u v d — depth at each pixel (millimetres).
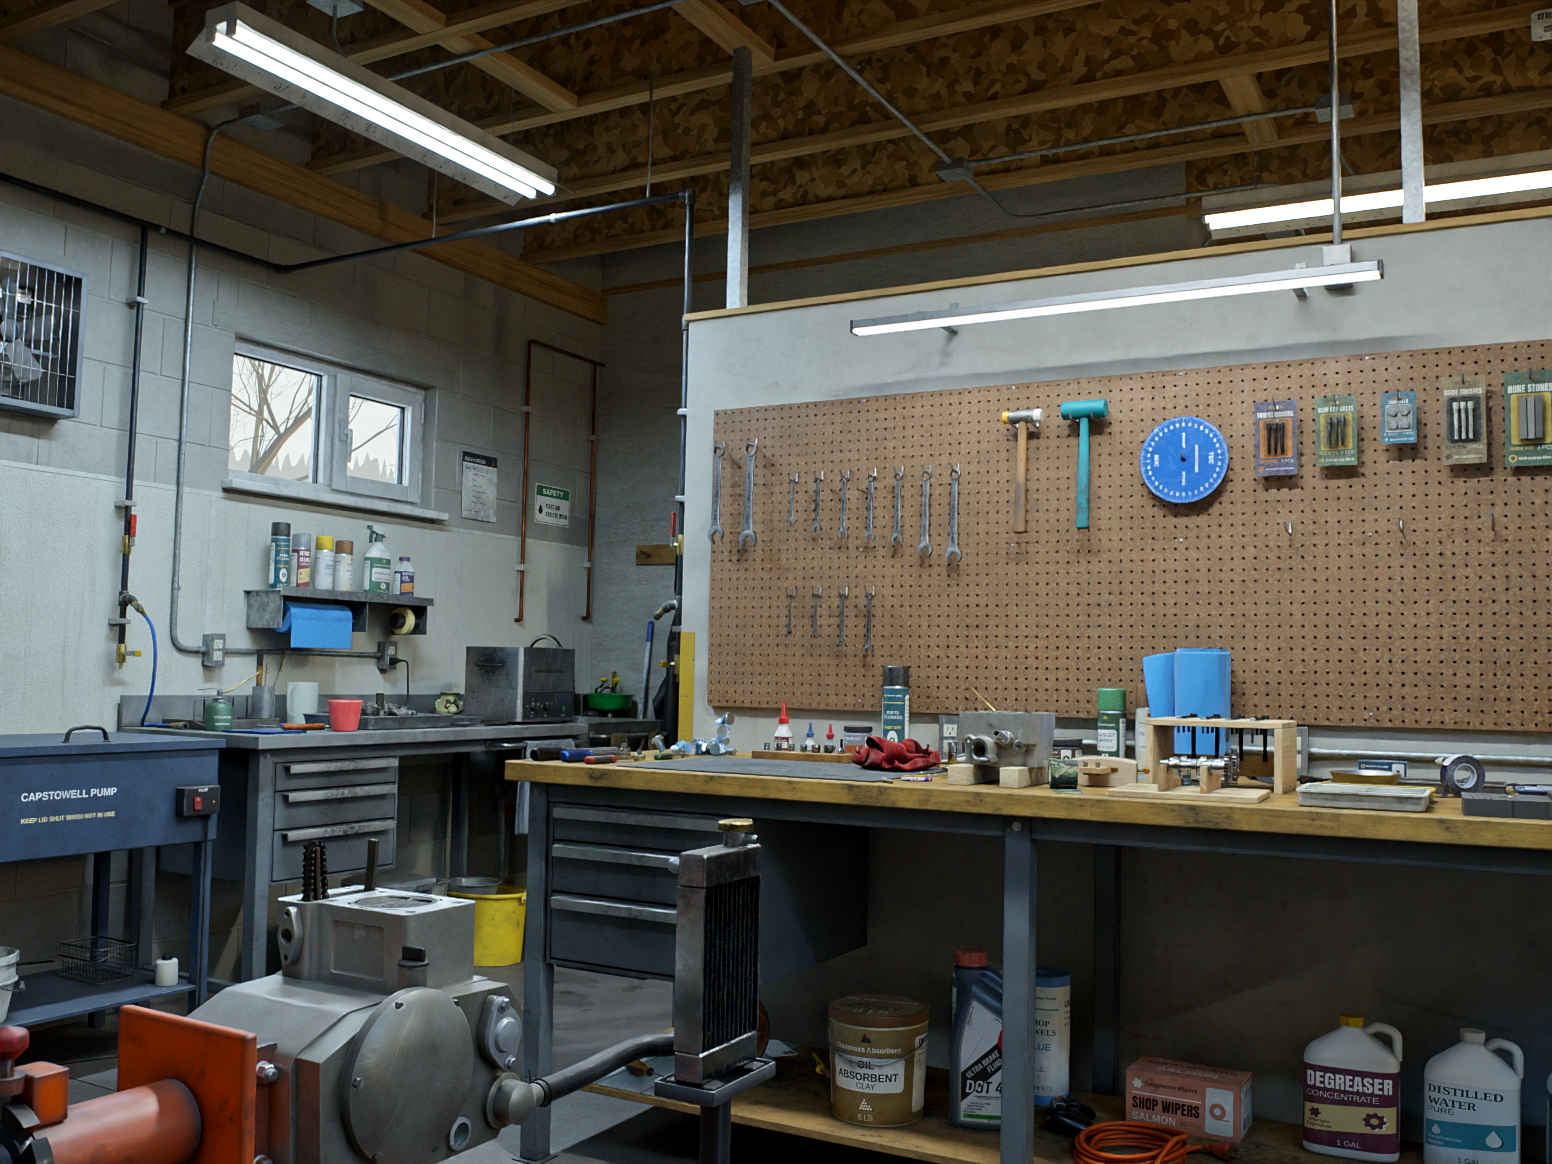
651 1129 3251
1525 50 4098
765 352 3696
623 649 6289
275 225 4775
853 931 3247
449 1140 1261
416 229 5344
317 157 4901
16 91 3884
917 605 3406
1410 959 2828
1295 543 2979
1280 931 2959
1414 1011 2817
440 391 5517
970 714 2675
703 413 3780
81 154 4111
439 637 5481
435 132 3718
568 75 4353
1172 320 3166
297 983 1293
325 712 4788
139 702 4229
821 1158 3077
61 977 3821
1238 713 3013
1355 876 2893
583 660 6325
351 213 5042
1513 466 2778
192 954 3797
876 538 3473
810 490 3575
